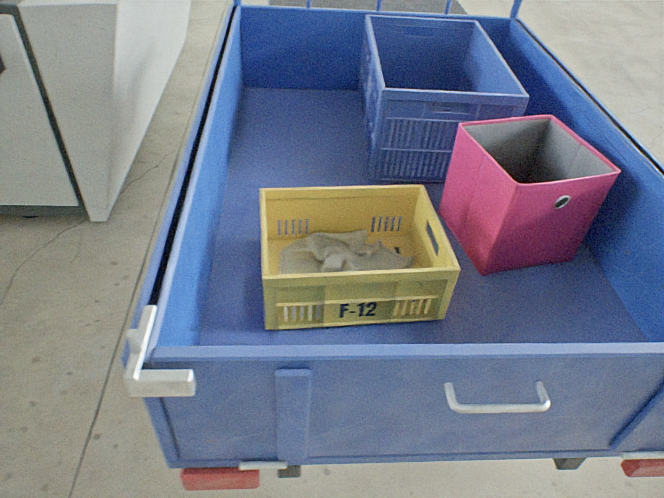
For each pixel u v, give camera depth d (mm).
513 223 1141
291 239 1292
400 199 1249
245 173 1524
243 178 1505
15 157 1853
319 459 893
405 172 1512
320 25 1810
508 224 1140
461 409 714
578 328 1148
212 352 682
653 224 1111
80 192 2008
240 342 1063
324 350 696
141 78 2175
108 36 1581
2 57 1607
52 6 1514
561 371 741
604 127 1280
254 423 795
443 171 1512
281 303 1035
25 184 1934
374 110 1462
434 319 1124
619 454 937
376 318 1108
